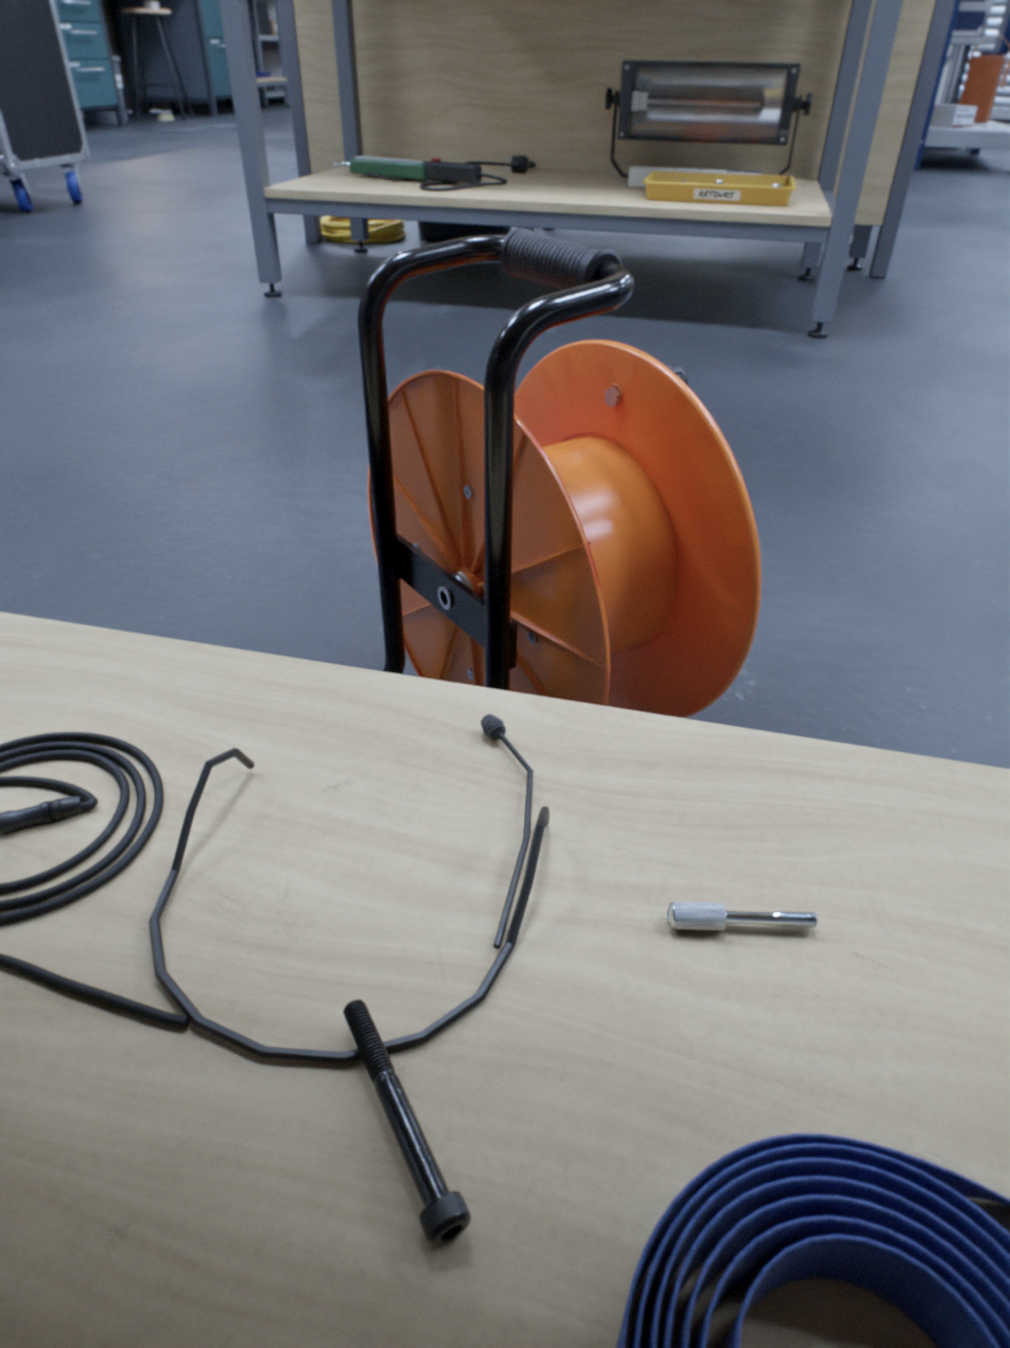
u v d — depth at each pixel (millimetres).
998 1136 266
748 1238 231
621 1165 257
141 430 1283
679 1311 228
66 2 5054
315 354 1609
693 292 2060
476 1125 266
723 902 337
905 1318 227
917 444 1279
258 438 1263
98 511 1061
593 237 2641
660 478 578
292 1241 240
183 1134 263
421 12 2125
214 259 2299
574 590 496
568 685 535
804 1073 281
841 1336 224
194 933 322
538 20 2079
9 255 2306
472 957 315
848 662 819
